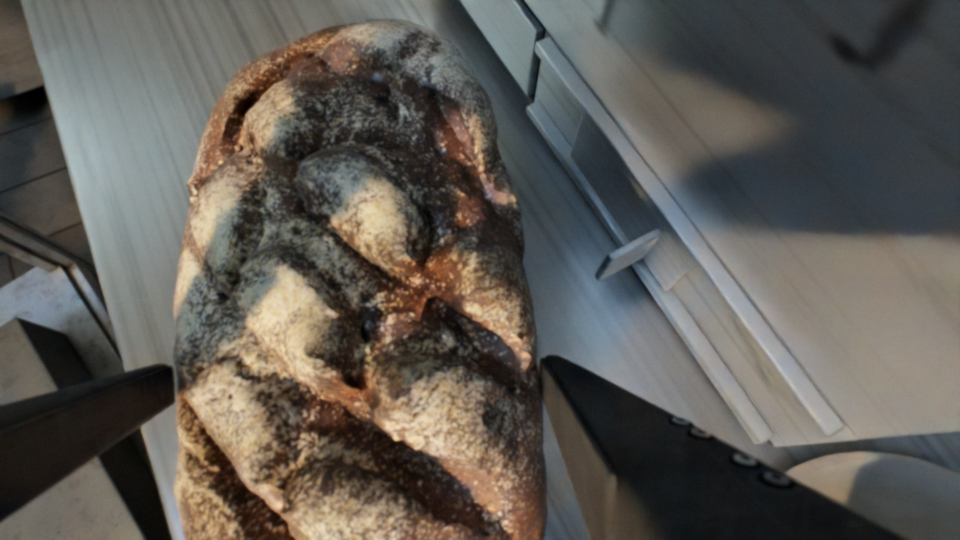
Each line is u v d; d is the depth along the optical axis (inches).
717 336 7.11
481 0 9.00
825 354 5.38
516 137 9.61
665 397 7.87
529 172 9.33
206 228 4.71
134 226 8.69
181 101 9.70
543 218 8.98
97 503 26.27
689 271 7.02
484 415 4.00
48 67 9.91
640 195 6.93
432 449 3.86
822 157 4.37
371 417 3.83
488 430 3.99
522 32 8.14
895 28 3.40
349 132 4.89
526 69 8.61
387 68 5.18
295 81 5.17
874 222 4.20
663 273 7.31
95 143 9.29
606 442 2.77
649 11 5.47
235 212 4.66
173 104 9.66
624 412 3.15
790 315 5.60
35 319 33.78
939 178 3.61
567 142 8.57
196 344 4.50
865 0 3.53
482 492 4.09
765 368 6.44
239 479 4.21
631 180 6.82
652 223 6.98
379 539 3.60
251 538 3.91
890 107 3.69
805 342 5.57
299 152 4.69
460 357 4.17
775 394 6.49
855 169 4.15
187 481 4.18
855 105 3.91
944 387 4.30
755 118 4.83
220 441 4.04
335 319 4.01
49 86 9.74
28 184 44.16
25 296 34.35
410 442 3.88
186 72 9.96
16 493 3.13
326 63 5.48
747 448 7.62
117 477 27.32
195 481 4.15
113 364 32.83
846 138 4.10
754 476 2.25
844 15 3.69
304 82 5.16
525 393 4.43
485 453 3.92
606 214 8.07
